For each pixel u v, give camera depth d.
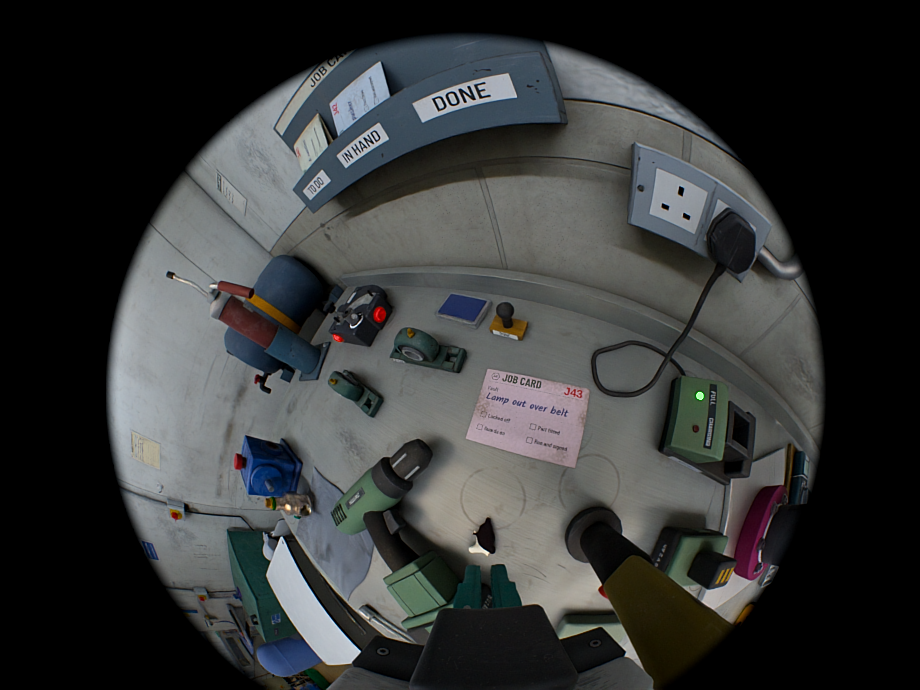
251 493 0.237
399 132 0.079
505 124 0.061
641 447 0.195
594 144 0.063
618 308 0.226
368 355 0.391
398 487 0.227
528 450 0.242
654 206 0.071
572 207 0.149
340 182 0.146
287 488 0.328
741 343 0.103
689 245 0.075
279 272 0.407
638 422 0.207
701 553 0.068
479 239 0.261
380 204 0.234
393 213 0.251
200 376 0.367
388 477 0.226
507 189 0.162
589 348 0.260
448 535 0.233
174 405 0.233
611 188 0.100
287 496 0.268
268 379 0.727
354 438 0.333
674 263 0.124
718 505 0.107
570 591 0.157
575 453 0.223
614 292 0.227
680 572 0.076
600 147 0.063
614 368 0.240
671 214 0.065
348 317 0.336
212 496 0.410
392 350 0.352
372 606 0.209
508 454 0.250
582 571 0.165
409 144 0.095
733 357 0.126
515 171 0.134
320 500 0.312
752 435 0.071
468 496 0.246
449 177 0.166
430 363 0.314
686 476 0.154
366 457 0.312
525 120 0.053
